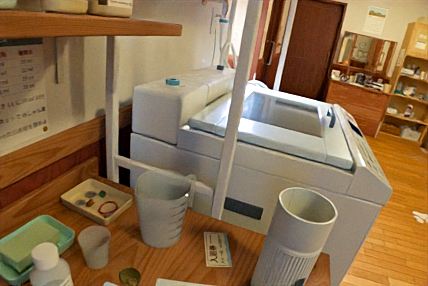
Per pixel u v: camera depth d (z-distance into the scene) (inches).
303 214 15.35
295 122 38.29
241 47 17.01
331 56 172.79
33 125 17.49
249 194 23.58
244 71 17.49
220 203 21.74
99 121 23.52
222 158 20.25
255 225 24.51
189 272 16.62
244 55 17.12
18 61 15.12
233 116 18.82
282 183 22.17
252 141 22.34
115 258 16.64
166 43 32.54
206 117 24.50
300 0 166.74
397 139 161.13
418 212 87.40
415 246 70.14
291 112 38.20
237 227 21.35
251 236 20.58
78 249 16.70
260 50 99.81
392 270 60.86
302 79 184.55
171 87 25.12
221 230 20.77
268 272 14.22
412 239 72.99
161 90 23.60
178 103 22.88
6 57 14.30
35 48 16.01
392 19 149.22
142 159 26.23
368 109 157.14
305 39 174.73
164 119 23.82
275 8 125.81
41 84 17.26
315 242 12.53
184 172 25.07
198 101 26.71
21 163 16.58
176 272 16.46
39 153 17.88
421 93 156.43
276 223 13.45
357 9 154.18
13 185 16.72
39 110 17.67
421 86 155.11
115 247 17.48
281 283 13.86
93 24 9.89
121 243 17.91
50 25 8.08
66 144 20.28
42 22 7.76
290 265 13.25
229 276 16.76
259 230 24.56
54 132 19.62
